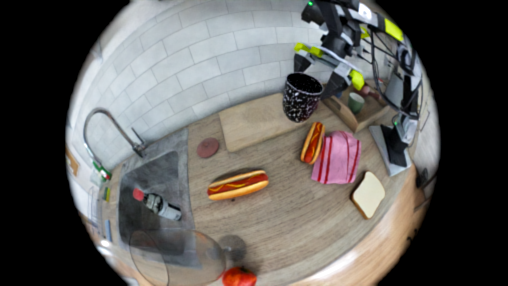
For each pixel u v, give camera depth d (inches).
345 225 7.45
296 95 7.85
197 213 10.69
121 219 9.97
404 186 24.98
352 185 9.60
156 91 13.51
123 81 9.21
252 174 11.52
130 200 15.15
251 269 6.74
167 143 17.84
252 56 15.03
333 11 2.88
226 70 15.58
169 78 13.17
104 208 9.90
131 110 13.08
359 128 12.74
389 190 7.28
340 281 13.69
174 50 10.64
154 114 15.79
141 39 6.67
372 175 8.93
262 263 7.05
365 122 12.33
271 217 9.73
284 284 5.16
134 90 11.37
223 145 15.61
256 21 10.94
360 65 19.33
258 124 15.82
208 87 16.57
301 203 9.99
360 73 5.06
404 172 7.14
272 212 10.00
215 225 9.81
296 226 8.78
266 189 11.45
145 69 10.33
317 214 8.99
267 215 9.90
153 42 8.18
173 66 12.22
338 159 11.02
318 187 10.53
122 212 11.23
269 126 15.32
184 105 17.12
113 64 6.00
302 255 6.89
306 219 8.97
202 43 11.51
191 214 10.56
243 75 16.93
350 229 6.99
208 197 11.71
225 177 12.89
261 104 18.35
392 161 8.30
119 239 6.36
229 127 16.36
